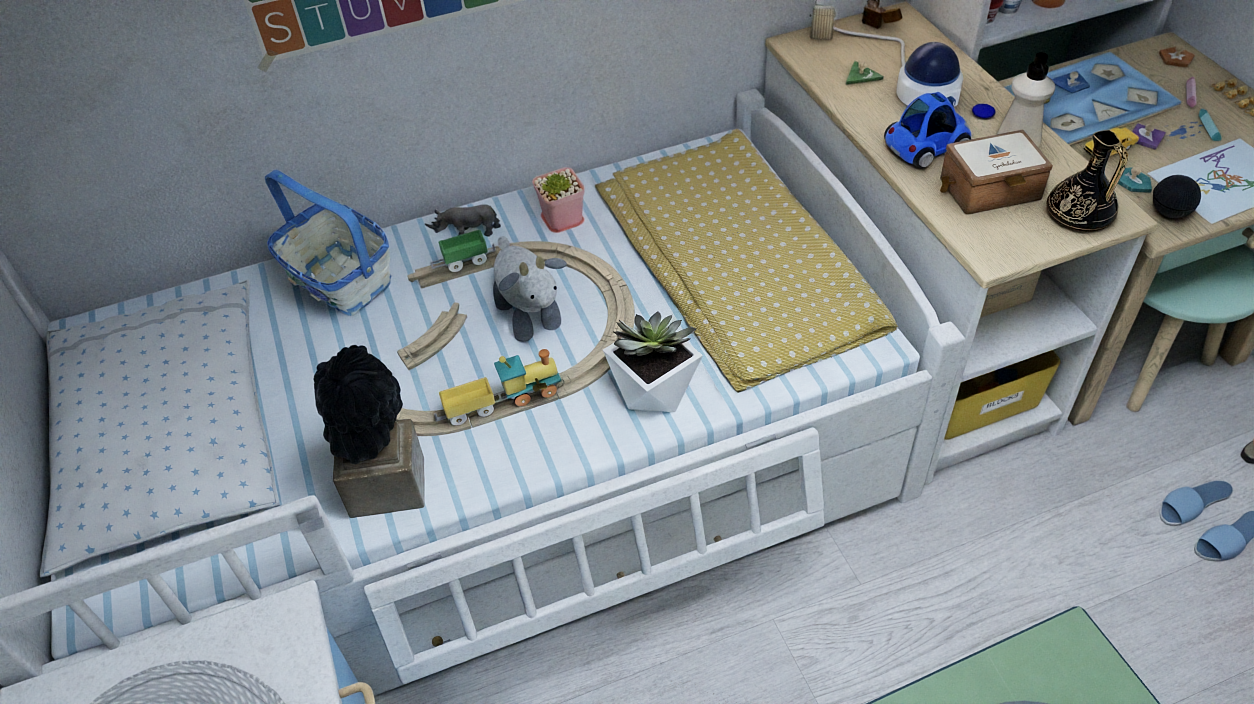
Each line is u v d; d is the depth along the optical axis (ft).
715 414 5.350
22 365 5.623
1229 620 5.855
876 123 6.049
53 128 5.460
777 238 6.117
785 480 5.732
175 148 5.790
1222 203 5.734
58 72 5.272
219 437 5.102
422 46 5.916
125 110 5.536
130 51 5.332
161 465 4.977
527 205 6.526
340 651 5.114
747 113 6.908
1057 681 5.647
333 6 5.559
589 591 5.305
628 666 5.840
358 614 5.095
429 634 5.470
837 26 6.755
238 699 4.270
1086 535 6.258
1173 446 6.658
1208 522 6.278
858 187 6.143
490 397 5.263
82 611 4.334
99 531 4.837
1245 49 6.474
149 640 4.511
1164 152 6.058
